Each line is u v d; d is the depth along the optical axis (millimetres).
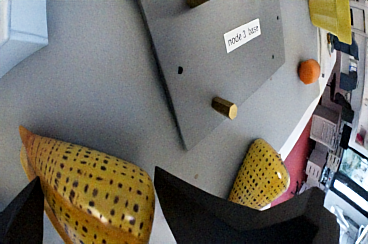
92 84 77
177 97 99
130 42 83
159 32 83
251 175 145
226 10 101
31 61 54
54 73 64
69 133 76
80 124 78
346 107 1914
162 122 105
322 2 155
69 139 76
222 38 105
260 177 137
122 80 86
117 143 93
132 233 53
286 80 181
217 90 114
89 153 64
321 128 2942
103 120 85
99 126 85
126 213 55
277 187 129
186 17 88
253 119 157
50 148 53
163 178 74
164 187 74
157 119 103
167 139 111
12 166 54
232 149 150
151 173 111
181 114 103
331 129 2615
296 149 2844
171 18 84
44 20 50
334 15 140
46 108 65
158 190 80
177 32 88
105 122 86
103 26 73
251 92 135
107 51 77
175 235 68
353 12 1406
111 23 74
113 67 81
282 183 127
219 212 51
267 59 137
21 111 55
